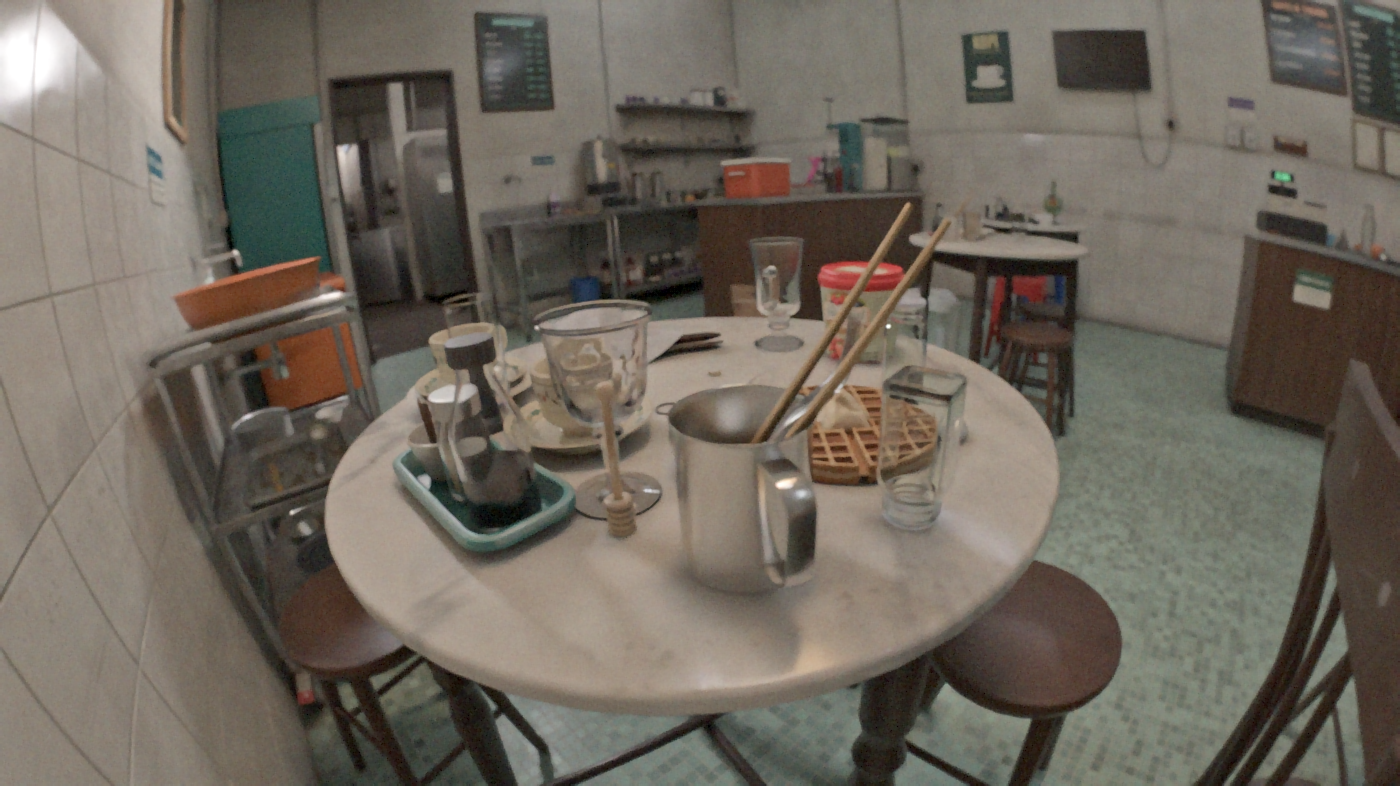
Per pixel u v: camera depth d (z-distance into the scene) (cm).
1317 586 17.1
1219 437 161.1
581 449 46.3
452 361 33.1
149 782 24.9
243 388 194.8
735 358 71.4
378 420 59.7
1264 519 108.8
